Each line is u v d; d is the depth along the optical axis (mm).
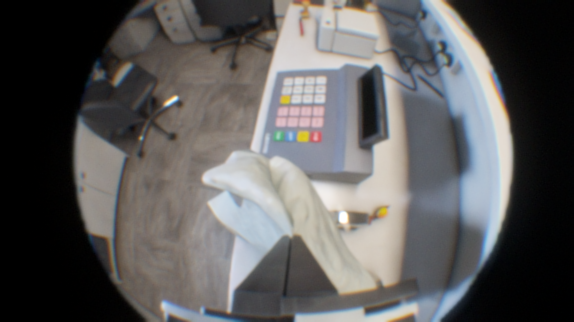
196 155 1342
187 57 1647
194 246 1153
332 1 771
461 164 509
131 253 1100
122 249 1100
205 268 1110
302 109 508
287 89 540
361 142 416
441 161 527
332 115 486
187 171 1307
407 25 736
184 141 1375
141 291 996
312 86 524
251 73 1549
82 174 699
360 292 58
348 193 504
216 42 1693
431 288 407
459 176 511
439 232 462
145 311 853
